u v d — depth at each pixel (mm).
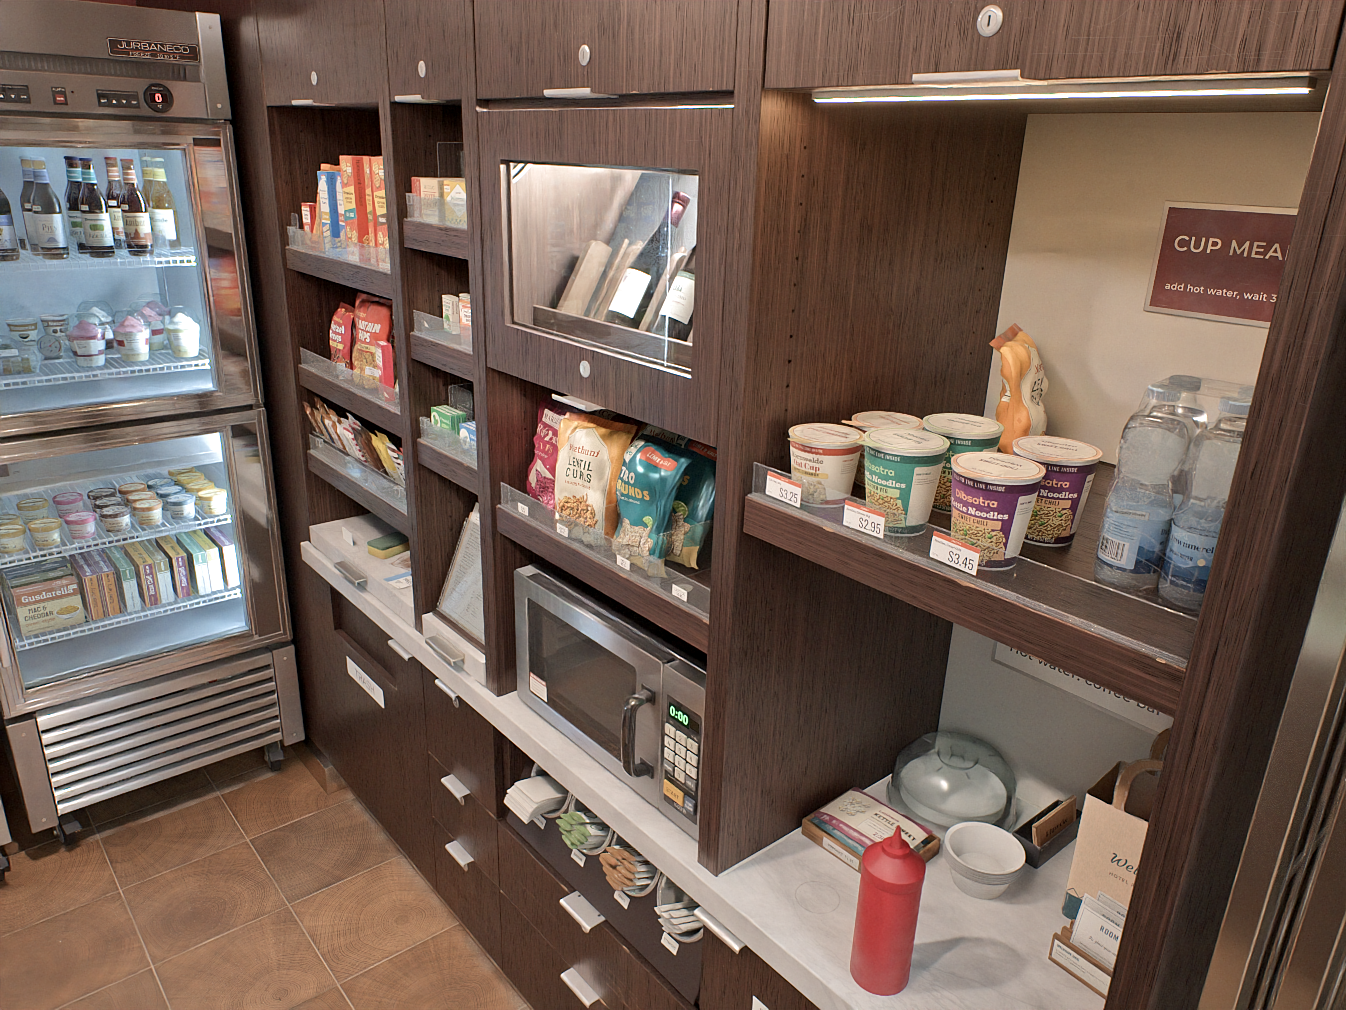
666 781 1544
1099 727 1525
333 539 2504
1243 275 1234
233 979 2264
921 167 1297
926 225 1339
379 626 2344
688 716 1467
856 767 1633
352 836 2741
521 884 2012
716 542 1301
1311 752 790
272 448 2721
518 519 1728
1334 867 794
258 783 2953
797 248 1190
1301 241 714
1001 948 1348
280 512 2784
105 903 2475
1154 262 1315
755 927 1376
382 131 1807
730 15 1097
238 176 2480
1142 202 1316
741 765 1421
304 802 2875
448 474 1908
